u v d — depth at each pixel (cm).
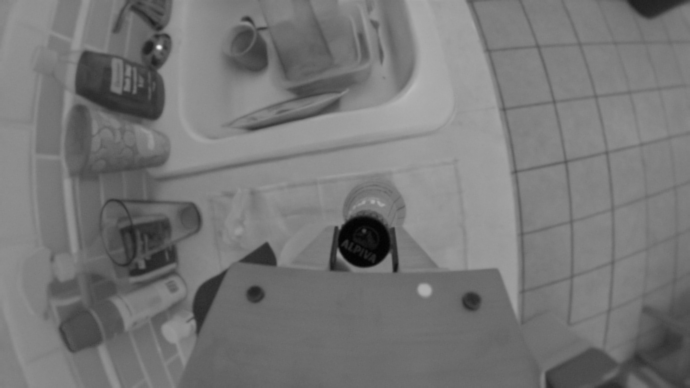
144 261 32.6
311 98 51.6
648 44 89.4
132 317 27.5
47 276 18.6
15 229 18.4
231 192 38.5
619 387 80.2
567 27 104.2
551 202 104.6
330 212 35.2
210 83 47.4
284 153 35.4
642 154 91.1
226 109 51.7
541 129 107.4
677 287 76.8
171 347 38.6
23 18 19.4
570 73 104.0
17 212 19.0
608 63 97.8
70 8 27.0
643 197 89.7
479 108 31.8
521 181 108.9
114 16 36.6
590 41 100.7
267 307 7.3
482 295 6.9
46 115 24.5
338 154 35.4
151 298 32.1
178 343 40.4
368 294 7.6
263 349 6.1
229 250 38.2
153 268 34.1
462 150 32.1
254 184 37.8
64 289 23.1
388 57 49.7
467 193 31.7
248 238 37.4
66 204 26.7
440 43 31.6
